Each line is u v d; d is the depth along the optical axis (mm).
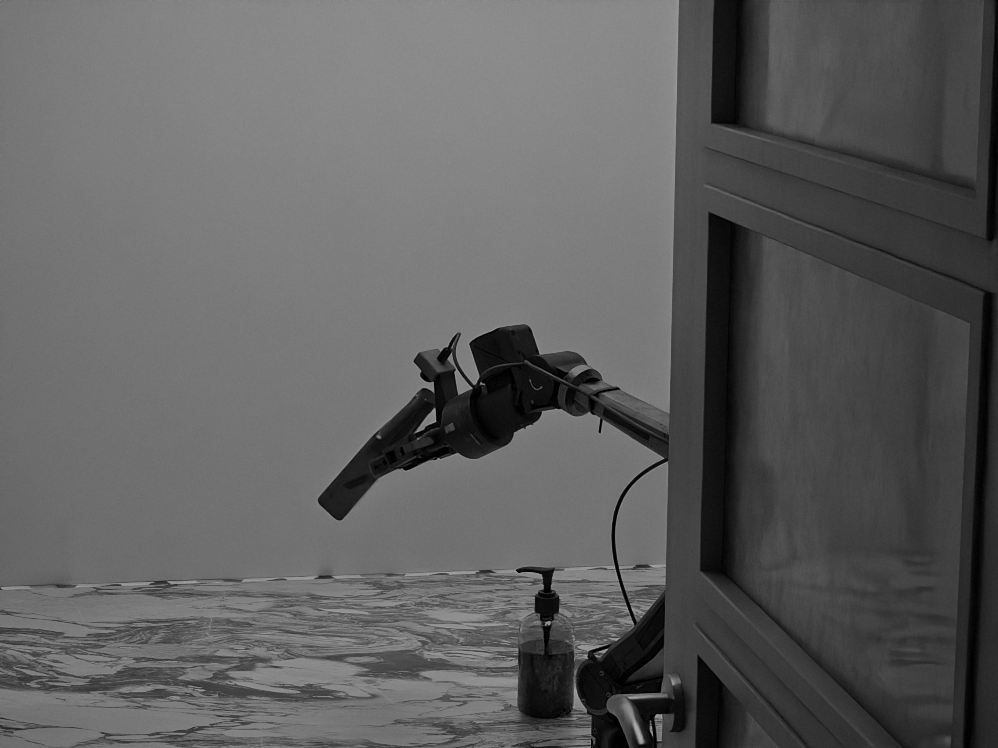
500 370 2724
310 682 3085
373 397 3584
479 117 3541
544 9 3531
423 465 3615
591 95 3565
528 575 3622
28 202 3449
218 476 3564
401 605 3450
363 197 3532
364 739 2866
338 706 2989
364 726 2914
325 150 3510
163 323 3512
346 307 3555
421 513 3627
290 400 3564
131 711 2961
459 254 3571
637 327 3637
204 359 3531
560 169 3575
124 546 3557
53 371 3496
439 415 2796
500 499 3645
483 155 3552
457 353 3595
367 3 3485
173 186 3481
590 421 3649
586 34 3548
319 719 2938
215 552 3583
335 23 3482
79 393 3508
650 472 3679
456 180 3551
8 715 2940
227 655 3198
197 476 3559
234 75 3469
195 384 3535
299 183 3512
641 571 3652
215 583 3557
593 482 3666
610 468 3667
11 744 2833
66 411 3509
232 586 3542
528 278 3595
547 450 3645
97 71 3435
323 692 3045
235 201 3500
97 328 3496
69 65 3427
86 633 3293
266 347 3544
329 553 3613
